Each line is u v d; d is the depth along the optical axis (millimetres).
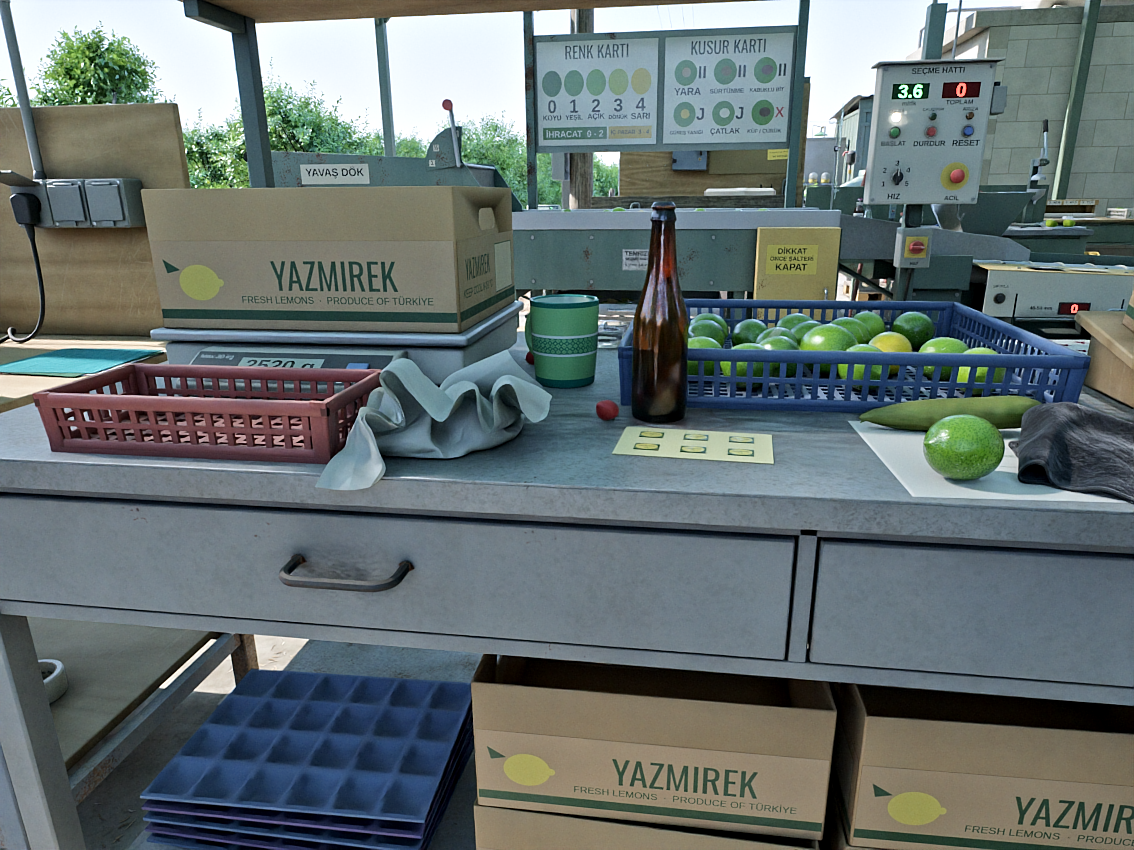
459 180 2838
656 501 645
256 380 889
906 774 803
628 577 697
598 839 883
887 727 789
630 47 3251
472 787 1158
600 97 3329
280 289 937
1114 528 594
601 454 728
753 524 638
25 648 863
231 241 928
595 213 2760
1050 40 5976
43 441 783
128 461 721
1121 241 5627
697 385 970
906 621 669
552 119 3386
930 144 2429
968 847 821
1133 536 594
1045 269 2653
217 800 989
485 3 1176
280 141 19422
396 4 1177
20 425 839
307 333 939
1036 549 642
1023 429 718
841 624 679
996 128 6213
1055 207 6023
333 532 730
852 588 667
